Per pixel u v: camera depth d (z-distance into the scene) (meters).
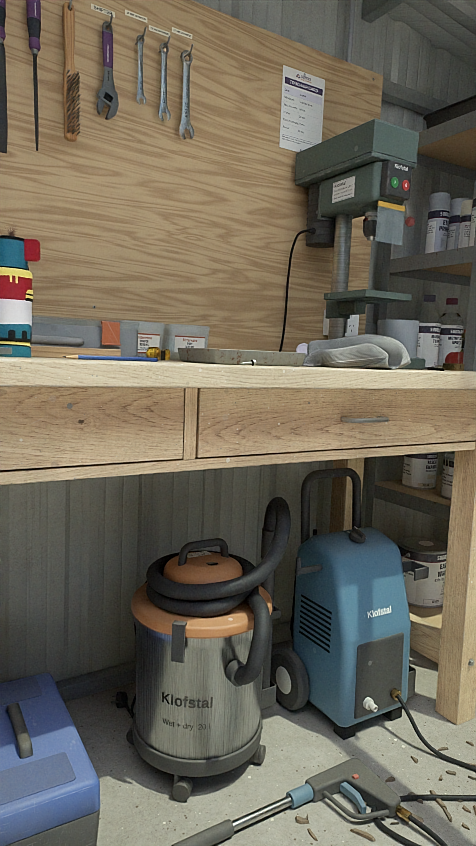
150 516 1.686
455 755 1.420
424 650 1.632
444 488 1.844
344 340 1.311
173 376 0.942
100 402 0.944
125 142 1.455
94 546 1.595
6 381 0.812
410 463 1.967
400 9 1.874
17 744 1.120
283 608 1.968
